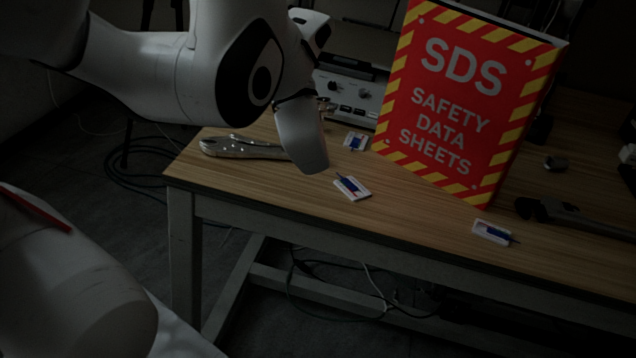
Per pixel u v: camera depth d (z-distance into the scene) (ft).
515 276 2.557
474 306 5.019
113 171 6.581
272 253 5.815
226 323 4.691
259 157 2.971
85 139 7.066
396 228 2.660
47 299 1.203
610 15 4.470
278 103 2.048
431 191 2.998
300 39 1.825
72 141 6.978
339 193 2.834
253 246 5.418
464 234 2.711
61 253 1.304
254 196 2.690
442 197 2.965
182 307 3.407
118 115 7.717
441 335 4.976
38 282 1.230
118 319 1.225
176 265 3.166
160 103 1.593
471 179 2.875
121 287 1.289
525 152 3.595
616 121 4.327
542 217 2.885
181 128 7.700
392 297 5.408
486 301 4.917
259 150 2.964
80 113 7.593
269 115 3.441
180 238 3.012
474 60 2.587
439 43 2.677
